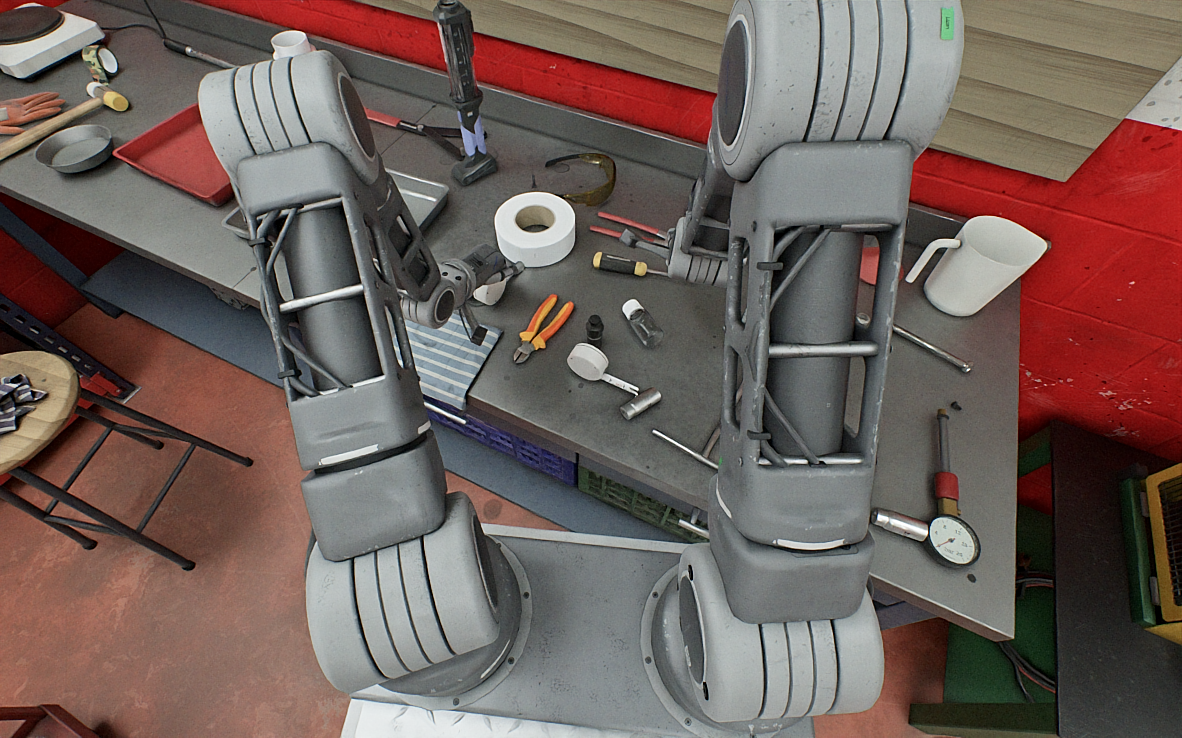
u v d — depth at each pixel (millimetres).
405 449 373
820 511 305
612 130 1177
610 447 822
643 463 808
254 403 1826
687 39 963
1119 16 700
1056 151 846
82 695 1354
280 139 371
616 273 1024
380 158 519
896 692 1366
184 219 1102
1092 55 741
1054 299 1049
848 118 249
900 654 1414
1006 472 802
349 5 1258
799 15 237
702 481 792
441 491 385
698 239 538
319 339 374
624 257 1048
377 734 505
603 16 998
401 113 1318
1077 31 729
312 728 1318
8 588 1494
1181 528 1091
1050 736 936
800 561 309
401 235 589
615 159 1220
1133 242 911
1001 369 905
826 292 284
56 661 1396
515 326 952
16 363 1185
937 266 960
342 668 345
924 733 1318
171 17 1547
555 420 848
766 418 315
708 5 905
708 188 421
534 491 1474
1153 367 1066
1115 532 1086
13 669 1385
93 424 1779
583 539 608
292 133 371
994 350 927
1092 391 1170
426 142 1252
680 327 952
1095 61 744
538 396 872
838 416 308
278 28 1393
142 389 1855
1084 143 822
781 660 334
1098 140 811
